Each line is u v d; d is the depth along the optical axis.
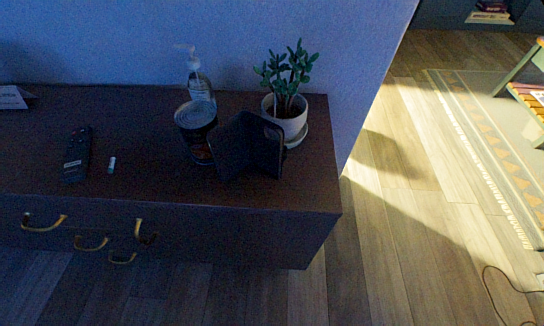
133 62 0.662
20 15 0.571
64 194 0.482
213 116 0.441
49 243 0.864
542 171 1.344
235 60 0.637
